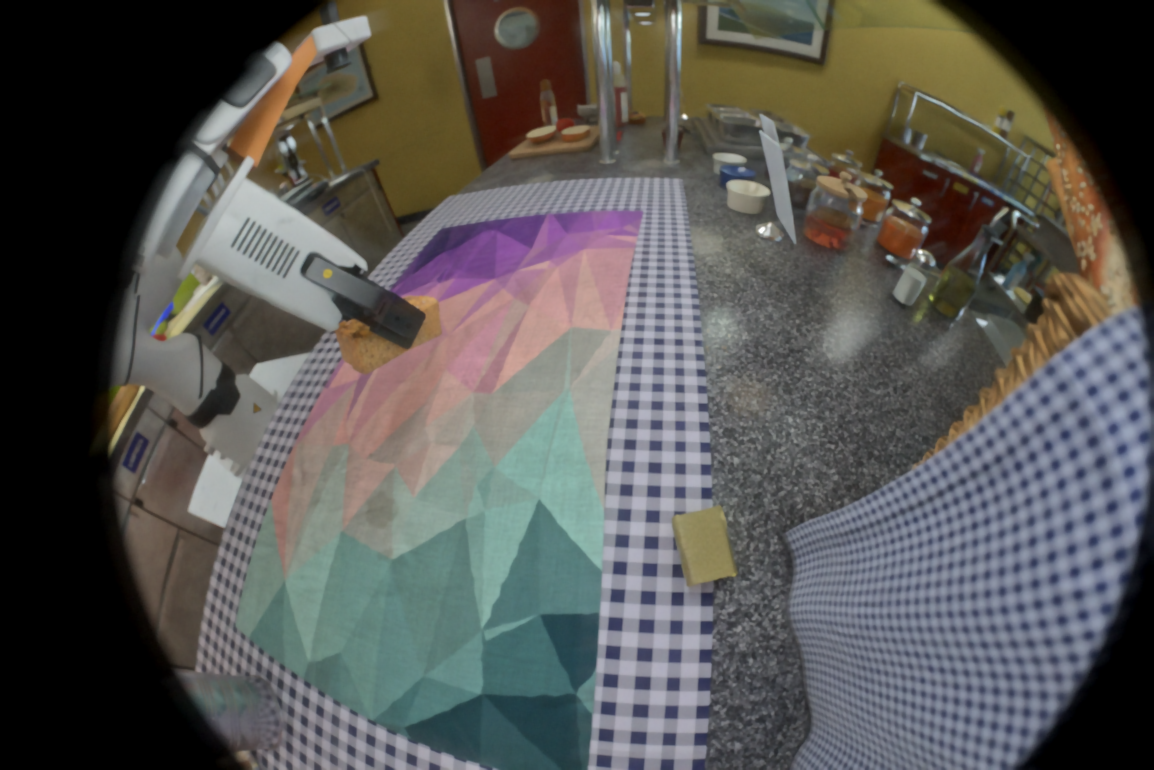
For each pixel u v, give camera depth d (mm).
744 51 1405
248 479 258
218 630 158
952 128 1374
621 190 582
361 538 233
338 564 219
